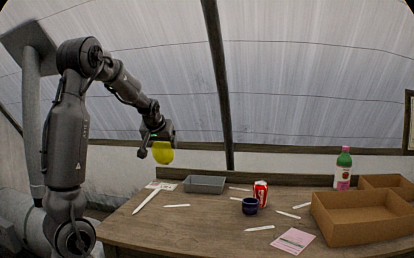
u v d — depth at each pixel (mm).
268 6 824
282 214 960
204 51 1084
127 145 1839
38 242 1069
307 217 917
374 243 655
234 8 861
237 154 1752
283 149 1616
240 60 1103
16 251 1093
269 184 1311
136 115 1559
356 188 1184
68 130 331
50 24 947
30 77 1091
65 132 328
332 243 686
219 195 1182
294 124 1420
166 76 1248
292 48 986
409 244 574
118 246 818
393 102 1114
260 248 728
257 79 1190
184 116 1514
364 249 636
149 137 695
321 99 1222
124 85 496
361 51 906
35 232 1084
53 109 331
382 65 937
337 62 997
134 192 2376
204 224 896
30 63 1076
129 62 1183
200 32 991
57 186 321
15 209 1175
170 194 1191
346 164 1086
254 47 1021
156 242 765
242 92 1285
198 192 1211
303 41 940
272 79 1171
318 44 937
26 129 1122
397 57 864
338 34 864
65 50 335
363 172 1675
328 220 734
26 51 1055
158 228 858
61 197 329
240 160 1784
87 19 941
